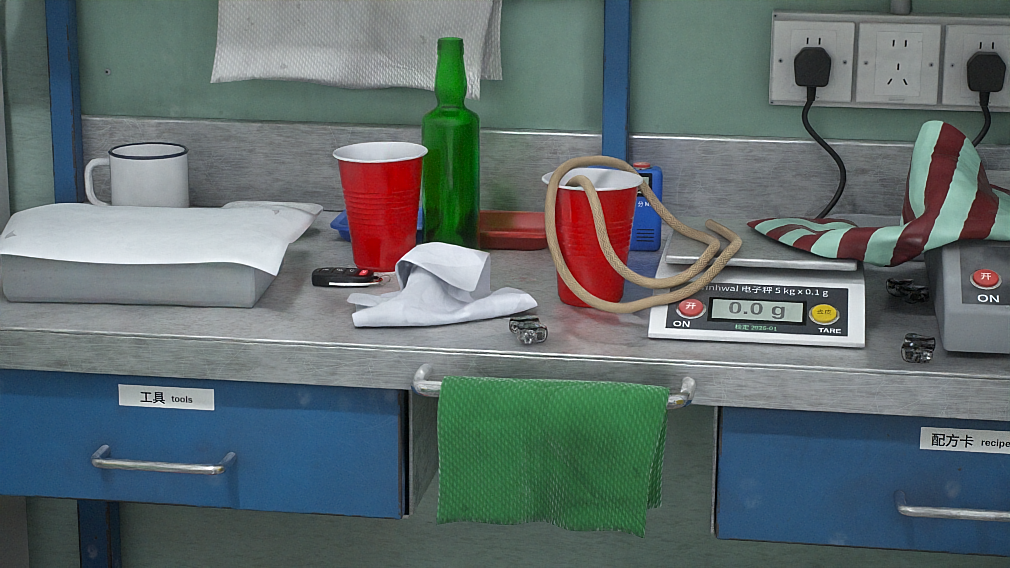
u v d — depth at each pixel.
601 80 2.227
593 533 2.362
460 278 1.861
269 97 2.290
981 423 1.725
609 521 1.703
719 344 1.776
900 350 1.761
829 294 1.808
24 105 2.340
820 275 1.847
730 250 1.831
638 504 1.697
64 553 2.474
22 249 1.857
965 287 1.743
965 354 1.750
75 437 1.858
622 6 2.157
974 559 2.299
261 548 2.432
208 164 2.301
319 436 1.821
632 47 2.213
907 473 1.746
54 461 1.867
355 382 1.779
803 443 1.754
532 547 2.378
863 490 1.756
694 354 1.745
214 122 2.288
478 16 2.146
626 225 1.874
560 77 2.233
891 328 1.830
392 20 2.144
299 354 1.781
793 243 1.857
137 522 2.448
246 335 1.794
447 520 1.720
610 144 2.196
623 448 1.684
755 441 1.760
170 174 2.164
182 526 2.441
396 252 2.010
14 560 2.387
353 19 2.152
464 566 2.397
